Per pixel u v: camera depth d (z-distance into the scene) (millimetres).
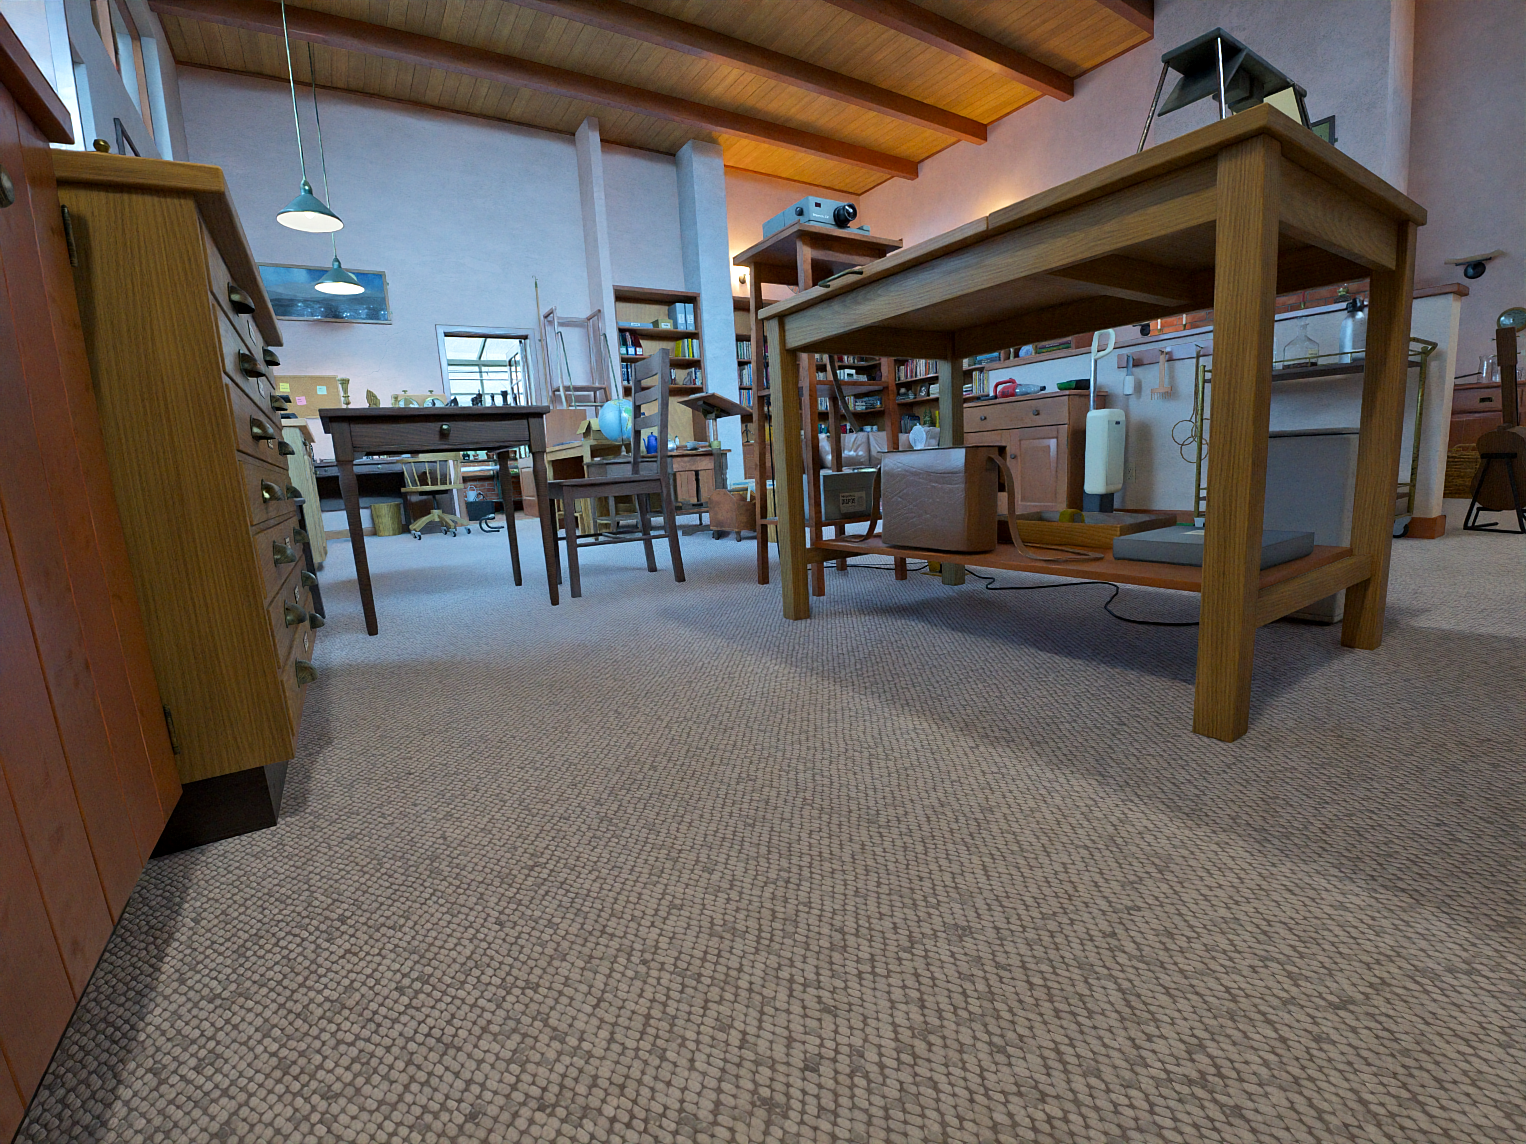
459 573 3470
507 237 7221
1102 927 633
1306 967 561
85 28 2991
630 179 7885
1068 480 3718
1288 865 702
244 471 860
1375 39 4431
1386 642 1419
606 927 680
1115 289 1412
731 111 7214
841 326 1629
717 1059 517
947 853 773
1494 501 2809
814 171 8889
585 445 4789
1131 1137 432
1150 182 989
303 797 1007
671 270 8308
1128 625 1695
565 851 825
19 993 384
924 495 1620
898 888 716
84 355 688
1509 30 4231
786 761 1043
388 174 6536
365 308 6567
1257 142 852
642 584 2776
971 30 5975
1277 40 4906
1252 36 5035
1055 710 1176
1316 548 1351
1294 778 881
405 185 6630
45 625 510
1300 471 1556
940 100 7213
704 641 1800
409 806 963
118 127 3350
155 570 803
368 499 6739
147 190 755
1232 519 952
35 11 1986
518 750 1145
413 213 6701
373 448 2059
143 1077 514
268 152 5984
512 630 2070
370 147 6422
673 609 2239
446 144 6783
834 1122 459
